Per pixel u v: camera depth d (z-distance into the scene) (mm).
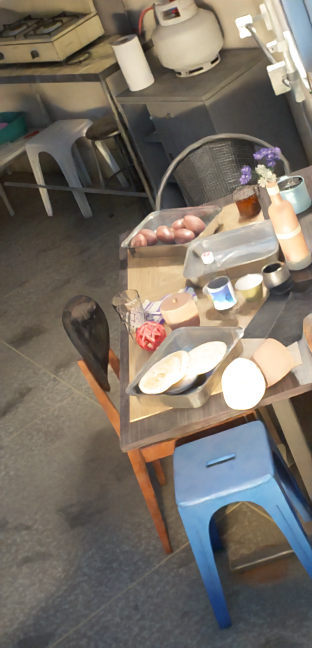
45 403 4993
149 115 5762
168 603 3680
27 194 7217
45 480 4499
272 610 3497
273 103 5500
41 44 5983
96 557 3997
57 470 4529
